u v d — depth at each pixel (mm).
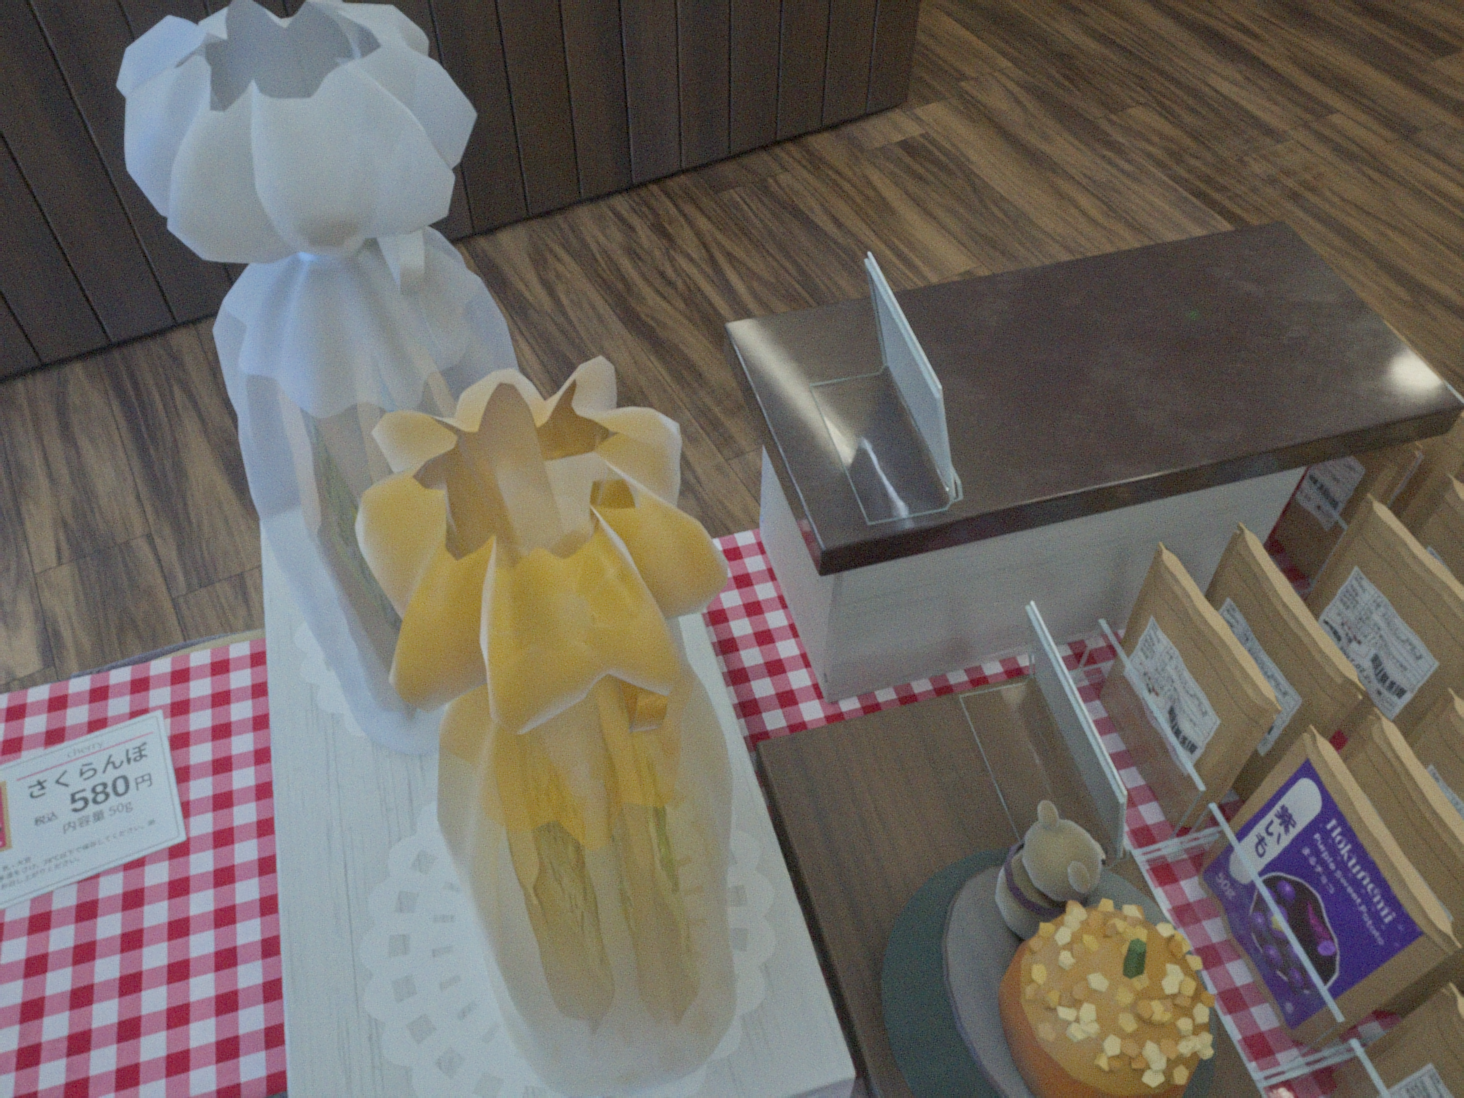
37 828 587
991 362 577
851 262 2013
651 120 2041
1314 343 588
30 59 1512
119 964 545
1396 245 2056
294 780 479
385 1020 419
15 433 1739
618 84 1960
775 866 458
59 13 1493
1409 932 448
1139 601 586
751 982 429
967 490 523
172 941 552
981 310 602
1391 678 581
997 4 2597
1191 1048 336
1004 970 414
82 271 1734
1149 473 531
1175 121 2302
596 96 1955
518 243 2039
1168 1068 339
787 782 497
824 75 2168
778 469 546
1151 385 567
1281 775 511
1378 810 502
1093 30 2527
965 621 613
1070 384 567
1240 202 2133
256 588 1562
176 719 628
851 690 634
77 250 1710
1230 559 572
